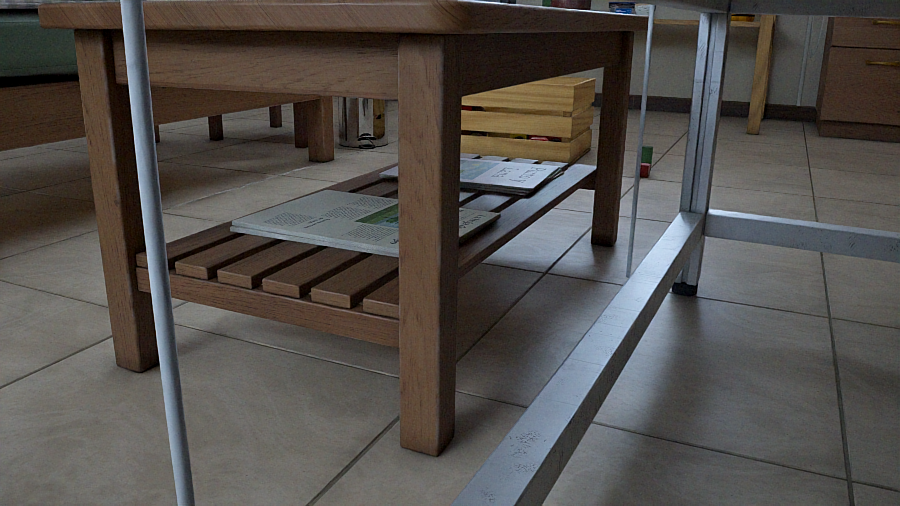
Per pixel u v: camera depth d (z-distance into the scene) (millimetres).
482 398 834
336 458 716
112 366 893
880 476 692
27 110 1283
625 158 2330
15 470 680
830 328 1043
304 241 892
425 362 691
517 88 2161
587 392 566
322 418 787
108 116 781
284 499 652
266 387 851
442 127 620
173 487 664
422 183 640
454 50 619
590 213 1651
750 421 791
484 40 710
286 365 906
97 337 973
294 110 2388
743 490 672
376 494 661
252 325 1022
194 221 1537
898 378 889
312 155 2187
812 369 913
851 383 876
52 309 1063
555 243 1423
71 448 719
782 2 985
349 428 769
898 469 703
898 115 2738
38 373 870
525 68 833
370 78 649
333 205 1024
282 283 758
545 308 1100
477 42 695
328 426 772
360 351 949
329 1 595
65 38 1304
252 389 846
